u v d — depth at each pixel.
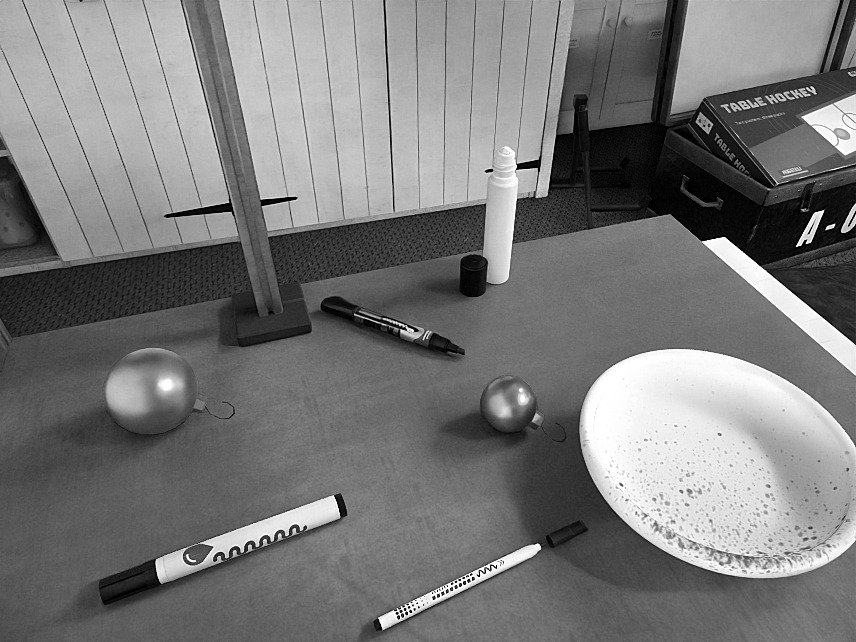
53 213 1.877
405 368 0.494
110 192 1.883
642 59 2.566
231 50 1.726
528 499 0.406
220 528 0.391
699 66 2.032
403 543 0.383
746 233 1.833
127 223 1.960
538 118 2.122
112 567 0.372
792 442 0.422
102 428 0.450
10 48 1.586
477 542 0.383
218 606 0.355
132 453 0.434
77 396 0.473
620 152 2.619
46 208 1.862
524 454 0.432
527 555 0.370
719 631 0.344
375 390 0.477
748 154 1.798
